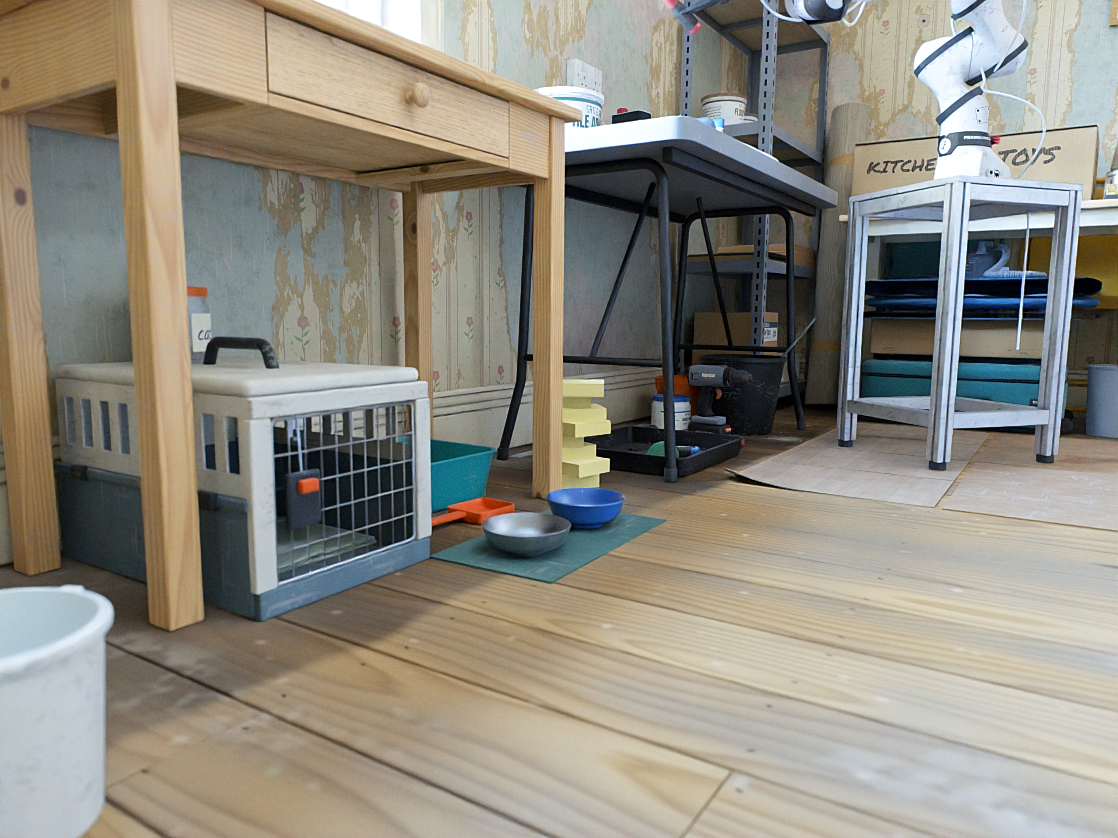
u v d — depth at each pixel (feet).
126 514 3.622
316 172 4.960
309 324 5.329
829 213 10.441
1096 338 9.601
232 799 2.030
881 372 9.180
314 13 3.328
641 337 9.405
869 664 2.847
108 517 3.710
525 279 6.554
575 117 5.053
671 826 1.937
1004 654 2.940
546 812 1.988
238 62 3.155
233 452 4.758
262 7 3.226
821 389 10.398
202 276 4.654
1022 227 8.405
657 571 3.857
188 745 2.281
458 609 3.345
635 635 3.087
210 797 2.038
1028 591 3.618
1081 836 1.912
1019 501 5.336
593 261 8.347
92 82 3.021
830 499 5.396
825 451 7.240
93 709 1.902
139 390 3.011
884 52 10.534
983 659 2.896
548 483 5.278
